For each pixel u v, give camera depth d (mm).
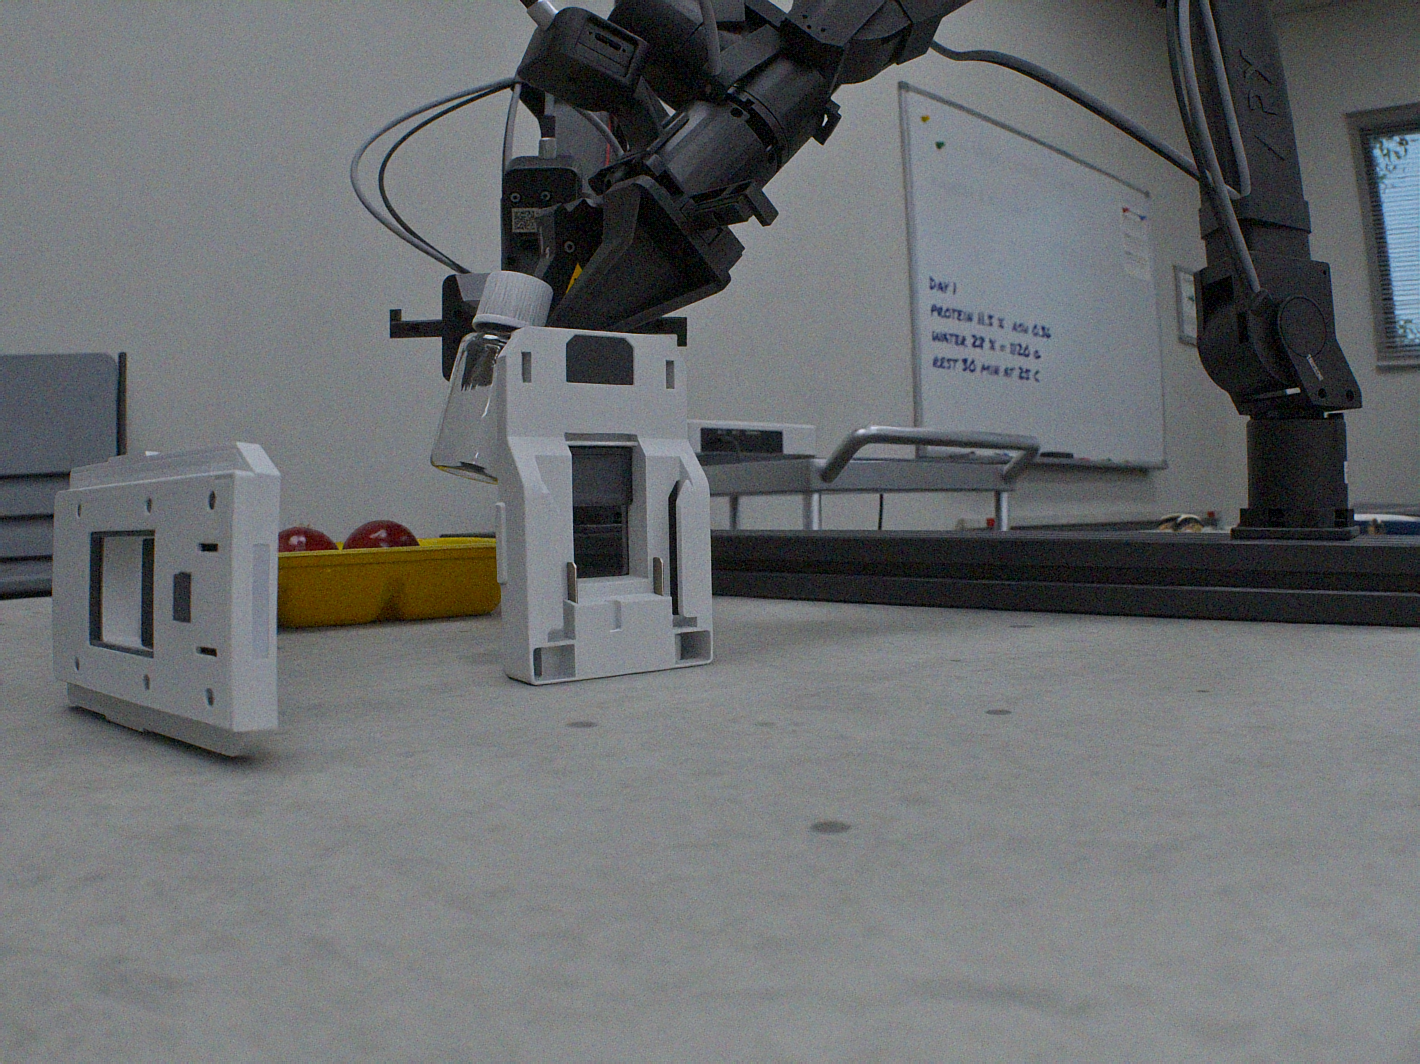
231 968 123
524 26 1997
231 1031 105
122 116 1480
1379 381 3534
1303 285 469
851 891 161
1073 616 531
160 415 1586
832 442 2596
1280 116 469
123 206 1505
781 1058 108
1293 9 3549
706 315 2336
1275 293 468
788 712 308
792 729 285
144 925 133
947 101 2857
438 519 1944
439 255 678
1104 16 3541
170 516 245
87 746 244
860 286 2649
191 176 1583
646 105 430
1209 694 303
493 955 136
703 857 180
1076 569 545
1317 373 462
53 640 290
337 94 1750
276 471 240
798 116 462
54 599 289
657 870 173
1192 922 135
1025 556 558
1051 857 170
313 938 137
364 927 143
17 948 116
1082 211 3335
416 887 161
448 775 236
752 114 452
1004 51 3081
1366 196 3470
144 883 150
